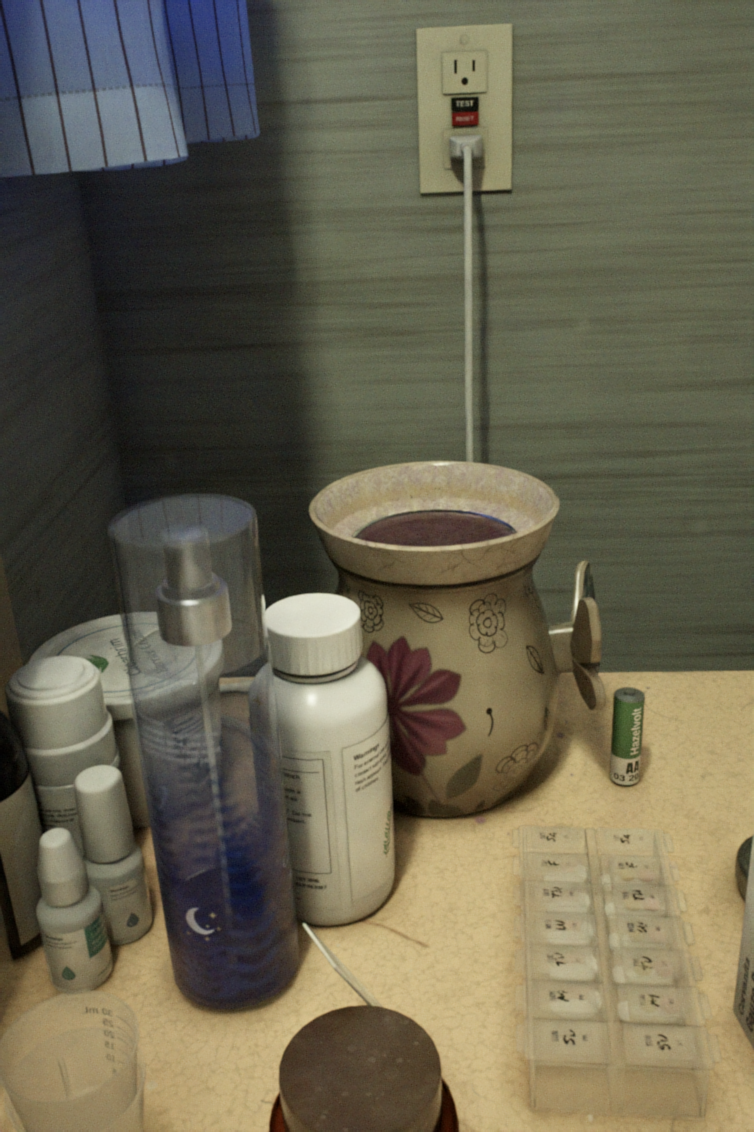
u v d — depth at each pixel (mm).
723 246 851
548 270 866
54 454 792
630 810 526
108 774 439
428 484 560
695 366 890
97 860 443
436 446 930
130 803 522
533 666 504
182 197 859
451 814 524
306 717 421
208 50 686
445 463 558
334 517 532
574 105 816
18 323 728
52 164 473
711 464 923
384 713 442
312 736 422
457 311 883
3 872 435
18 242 731
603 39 797
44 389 774
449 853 503
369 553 468
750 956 390
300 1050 335
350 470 942
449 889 481
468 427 831
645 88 809
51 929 421
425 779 503
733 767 554
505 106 815
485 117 819
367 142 835
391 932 458
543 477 935
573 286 870
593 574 969
